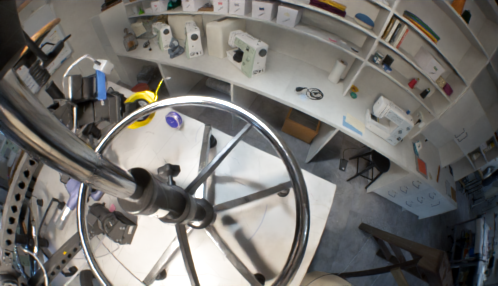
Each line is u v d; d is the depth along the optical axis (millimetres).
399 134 910
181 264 422
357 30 899
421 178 892
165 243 450
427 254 378
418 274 469
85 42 1193
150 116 407
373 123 1004
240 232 493
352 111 1157
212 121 1911
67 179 436
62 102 166
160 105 298
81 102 215
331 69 1354
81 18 886
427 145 1090
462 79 374
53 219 367
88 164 68
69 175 56
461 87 402
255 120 286
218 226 498
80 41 1103
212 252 454
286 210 536
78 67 1306
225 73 1253
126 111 310
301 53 1378
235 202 435
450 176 911
